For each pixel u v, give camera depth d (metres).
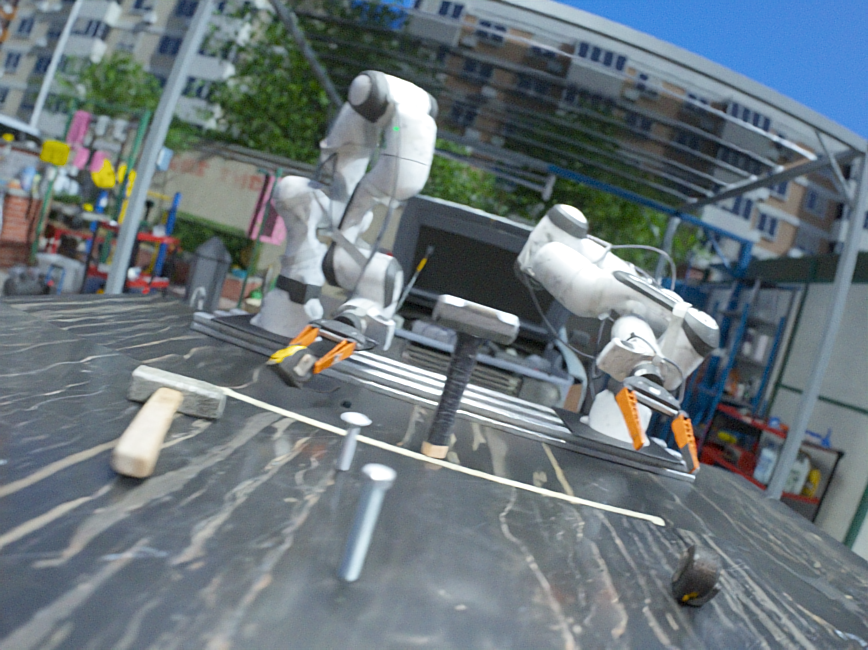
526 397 2.951
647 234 8.542
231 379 0.887
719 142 3.070
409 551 0.503
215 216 7.608
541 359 3.486
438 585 0.454
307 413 0.849
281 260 1.222
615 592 0.524
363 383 1.153
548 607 0.463
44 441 0.437
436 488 0.697
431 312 3.833
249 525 0.451
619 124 3.348
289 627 0.333
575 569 0.561
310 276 1.223
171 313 1.240
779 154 2.928
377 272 1.073
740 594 0.579
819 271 3.954
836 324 2.296
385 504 0.597
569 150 4.287
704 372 4.729
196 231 7.302
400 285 1.136
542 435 1.154
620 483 0.990
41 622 0.237
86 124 4.233
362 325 1.044
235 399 0.785
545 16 2.257
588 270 1.042
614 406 1.227
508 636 0.400
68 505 0.362
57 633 0.236
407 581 0.446
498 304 3.612
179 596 0.320
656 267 5.073
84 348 0.744
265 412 0.775
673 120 2.989
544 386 2.940
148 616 0.287
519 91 3.351
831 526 2.685
